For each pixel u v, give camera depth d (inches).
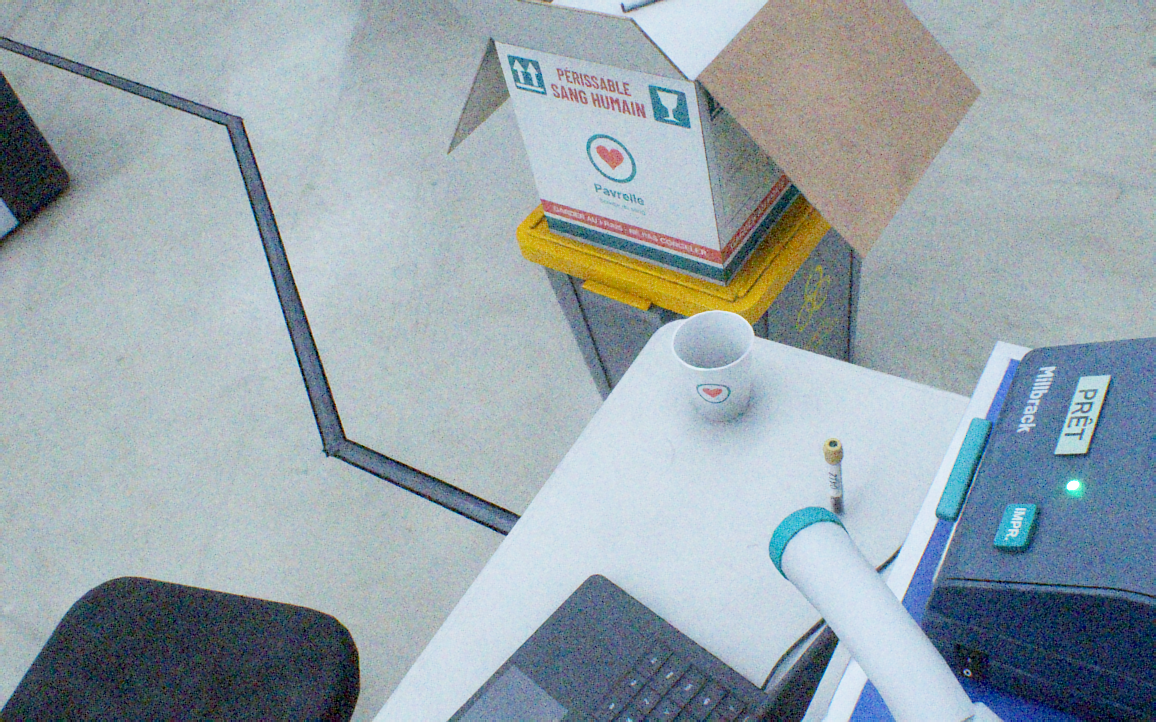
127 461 92.76
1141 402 25.40
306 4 143.27
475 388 90.51
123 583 58.69
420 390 91.60
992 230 91.05
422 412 89.86
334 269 104.77
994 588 23.95
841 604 21.17
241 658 53.98
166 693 53.48
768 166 63.53
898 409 43.92
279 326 100.71
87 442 95.31
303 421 91.85
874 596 20.99
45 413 98.96
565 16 51.93
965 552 25.08
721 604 39.62
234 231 112.18
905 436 42.97
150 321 104.94
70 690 54.70
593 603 39.91
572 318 75.07
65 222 119.52
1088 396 26.32
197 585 82.40
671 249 64.40
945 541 29.95
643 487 43.80
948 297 87.02
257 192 115.55
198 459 91.27
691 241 62.85
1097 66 102.77
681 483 43.57
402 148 116.34
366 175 114.28
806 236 65.44
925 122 60.52
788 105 56.33
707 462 44.01
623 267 66.77
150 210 117.83
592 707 37.20
